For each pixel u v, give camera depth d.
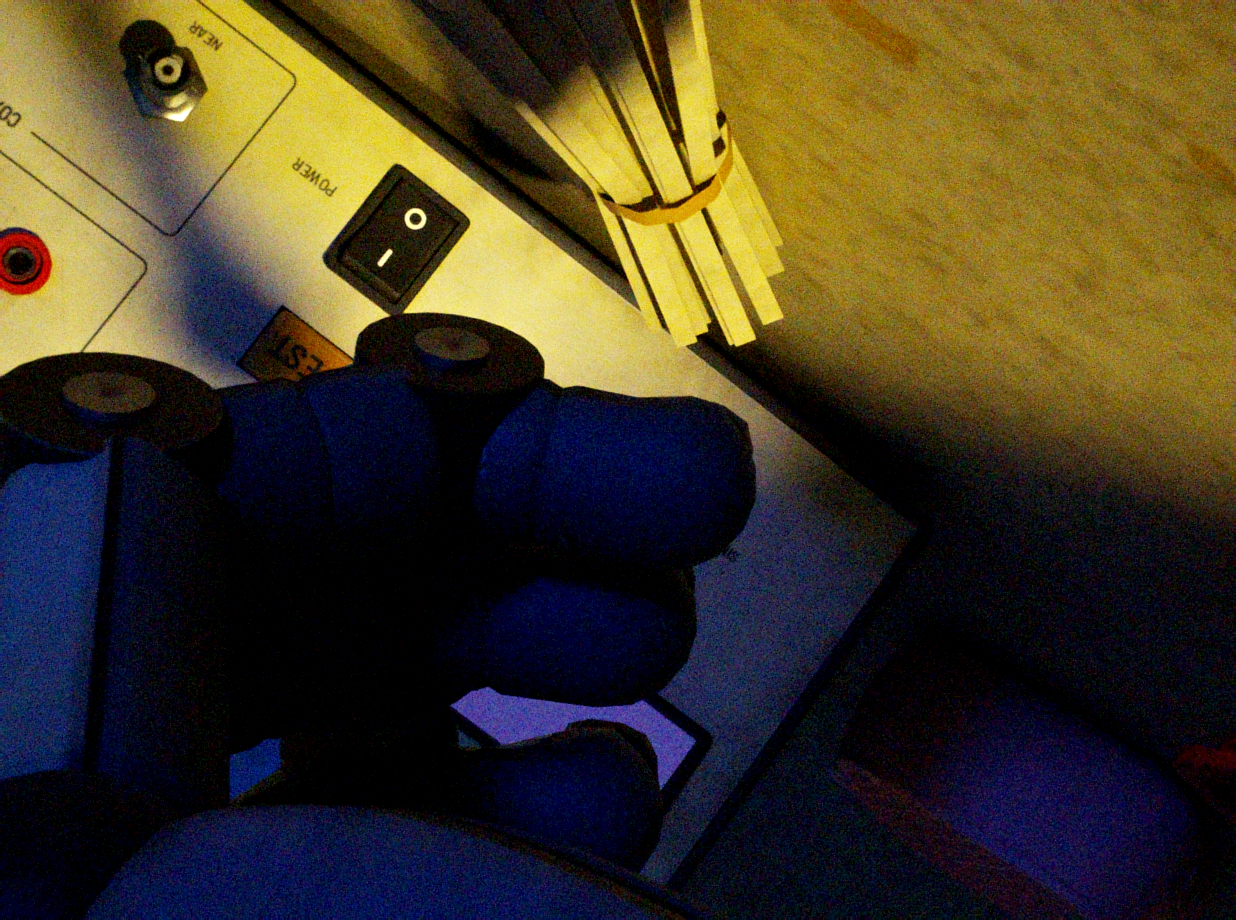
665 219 0.332
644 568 0.148
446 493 0.145
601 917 0.089
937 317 0.371
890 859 0.757
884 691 0.560
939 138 0.309
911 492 0.474
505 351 0.148
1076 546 0.432
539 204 0.465
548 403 0.145
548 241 0.444
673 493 0.143
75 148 0.428
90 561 0.119
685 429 0.144
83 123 0.428
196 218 0.431
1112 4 0.249
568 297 0.444
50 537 0.122
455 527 0.146
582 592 0.154
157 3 0.433
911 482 0.467
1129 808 0.529
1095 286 0.319
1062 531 0.430
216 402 0.134
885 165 0.329
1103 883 0.528
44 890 0.096
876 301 0.384
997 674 0.555
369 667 0.152
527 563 0.155
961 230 0.332
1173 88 0.256
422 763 0.158
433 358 0.145
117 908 0.093
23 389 0.132
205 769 0.107
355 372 0.141
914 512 0.454
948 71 0.289
